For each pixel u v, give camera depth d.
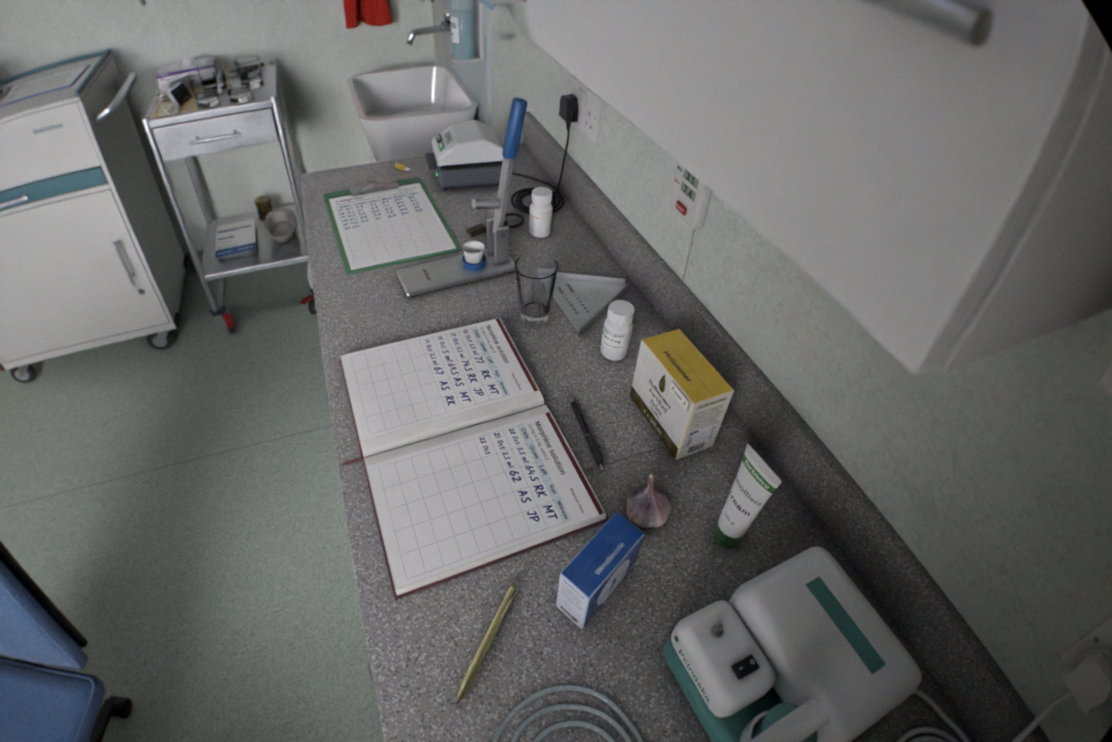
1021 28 0.154
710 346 0.879
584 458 0.782
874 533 0.636
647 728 0.551
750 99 0.287
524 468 0.752
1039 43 0.150
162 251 2.106
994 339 0.237
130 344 2.222
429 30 1.787
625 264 1.090
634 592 0.651
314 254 1.098
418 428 0.789
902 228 0.221
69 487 1.735
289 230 2.334
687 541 0.700
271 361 2.185
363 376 0.853
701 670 0.518
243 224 2.312
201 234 2.474
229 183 2.379
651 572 0.669
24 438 1.859
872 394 0.622
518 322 0.979
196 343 2.240
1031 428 0.452
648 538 0.700
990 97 0.173
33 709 0.872
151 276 1.944
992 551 0.509
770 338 0.770
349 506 0.714
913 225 0.216
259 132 1.844
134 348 2.206
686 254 0.919
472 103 1.824
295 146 2.388
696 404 0.711
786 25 0.251
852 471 0.675
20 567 0.801
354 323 0.959
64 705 0.890
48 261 1.755
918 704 0.565
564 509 0.711
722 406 0.742
